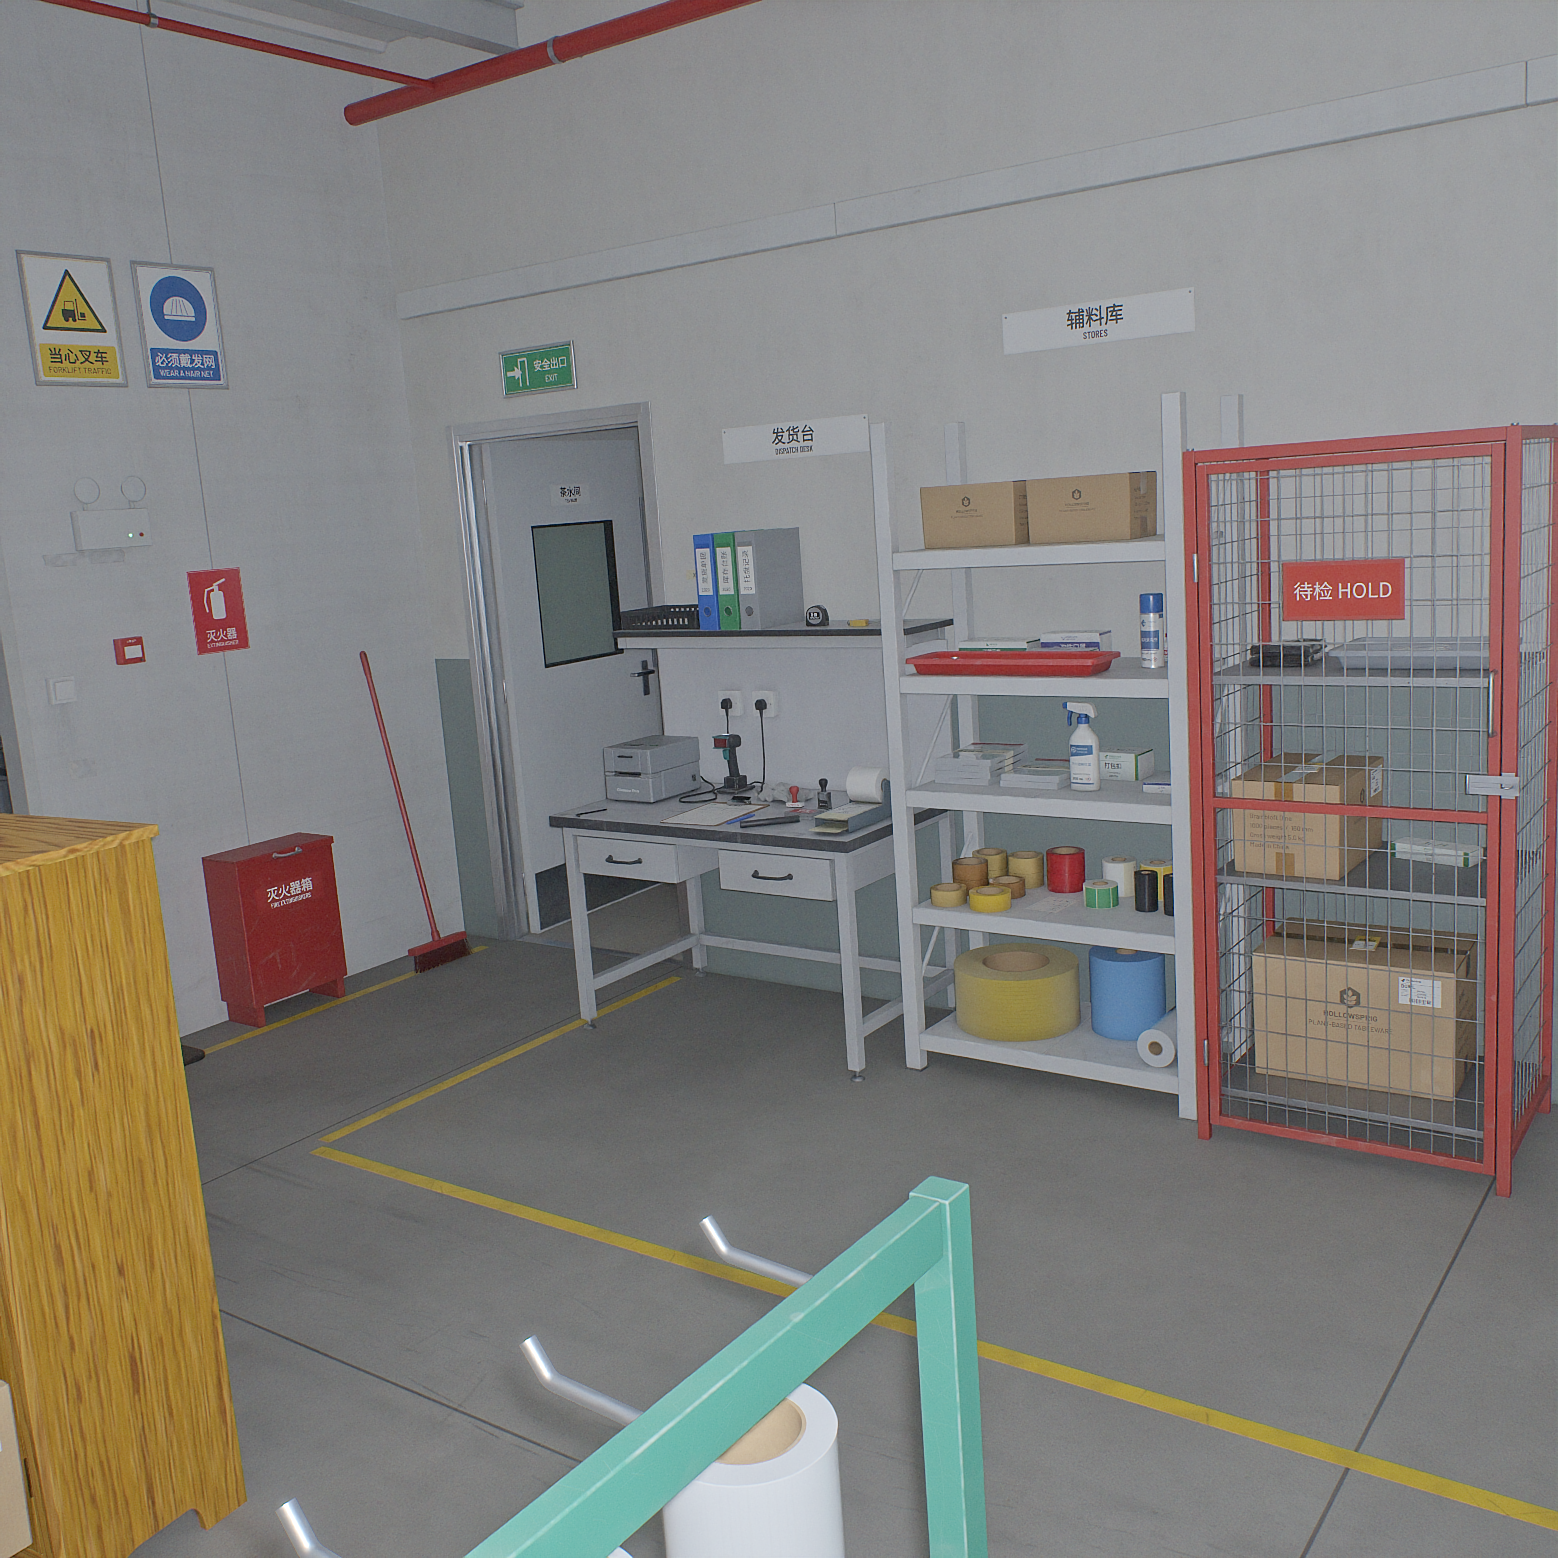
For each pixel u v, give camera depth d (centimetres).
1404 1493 260.5
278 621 572.9
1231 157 409.5
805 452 510.9
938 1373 100.6
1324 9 394.1
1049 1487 268.6
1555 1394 284.7
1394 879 376.4
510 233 569.5
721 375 525.5
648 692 702.3
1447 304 390.0
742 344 518.1
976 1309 328.4
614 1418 80.0
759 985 558.9
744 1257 94.7
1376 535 410.3
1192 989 408.4
